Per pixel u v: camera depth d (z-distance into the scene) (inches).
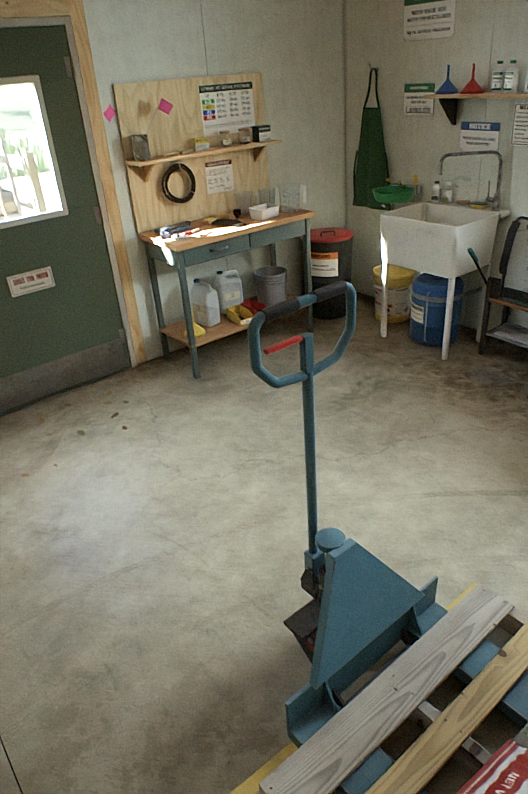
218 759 63.88
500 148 135.57
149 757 64.52
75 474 114.02
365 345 157.12
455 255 131.80
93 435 126.33
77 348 142.93
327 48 156.94
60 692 72.41
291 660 74.54
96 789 61.66
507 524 93.46
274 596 84.07
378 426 121.70
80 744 66.27
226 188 152.28
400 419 123.48
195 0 129.56
